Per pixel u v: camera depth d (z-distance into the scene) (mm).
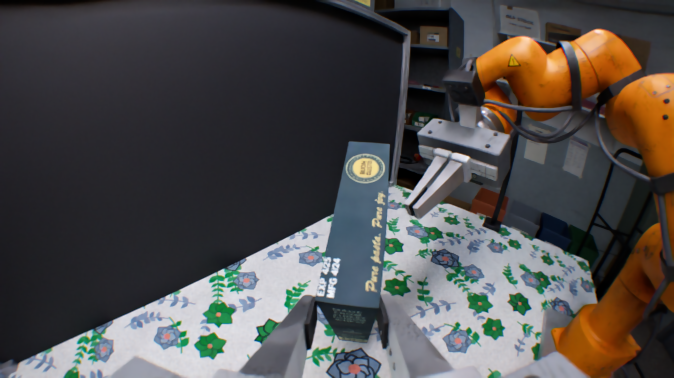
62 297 187
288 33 404
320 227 646
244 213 479
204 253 428
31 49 91
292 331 93
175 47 264
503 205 1907
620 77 115
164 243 355
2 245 105
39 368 120
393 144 854
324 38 473
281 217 562
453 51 1569
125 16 175
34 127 126
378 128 748
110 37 173
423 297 432
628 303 132
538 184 1629
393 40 660
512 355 274
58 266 184
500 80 1417
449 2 1545
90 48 156
